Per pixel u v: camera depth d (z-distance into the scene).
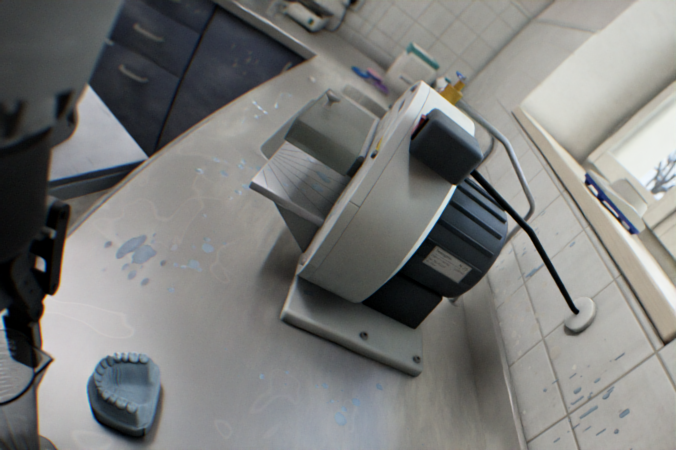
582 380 0.554
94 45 0.062
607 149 1.264
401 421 0.517
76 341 0.232
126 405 0.232
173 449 0.271
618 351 0.529
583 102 1.207
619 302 0.560
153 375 0.273
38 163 0.072
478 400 0.677
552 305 0.661
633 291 0.543
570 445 0.525
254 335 0.410
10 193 0.064
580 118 1.250
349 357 0.512
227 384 0.351
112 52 0.809
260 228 0.506
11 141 0.058
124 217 0.324
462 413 0.624
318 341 0.484
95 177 0.355
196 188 0.439
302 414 0.406
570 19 1.286
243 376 0.371
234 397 0.350
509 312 0.740
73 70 0.059
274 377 0.403
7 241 0.071
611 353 0.536
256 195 0.534
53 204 0.114
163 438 0.268
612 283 0.583
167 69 0.962
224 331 0.379
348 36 1.513
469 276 0.533
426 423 0.551
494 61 1.736
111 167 0.373
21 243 0.078
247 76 1.118
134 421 0.238
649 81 1.179
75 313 0.239
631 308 0.540
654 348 0.490
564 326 0.621
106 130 0.380
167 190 0.394
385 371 0.550
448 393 0.628
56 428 0.189
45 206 0.088
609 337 0.549
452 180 0.376
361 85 1.267
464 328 0.786
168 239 0.367
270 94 0.735
